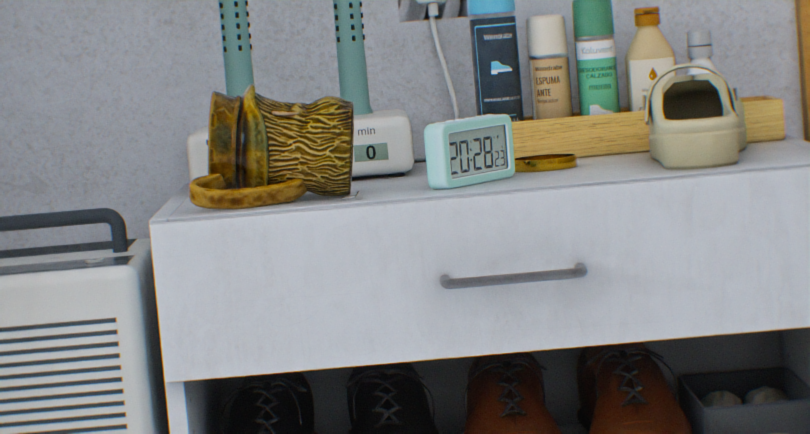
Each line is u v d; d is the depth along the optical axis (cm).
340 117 213.9
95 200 252.4
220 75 251.1
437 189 215.7
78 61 250.7
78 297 217.8
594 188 207.8
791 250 208.6
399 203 207.9
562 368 252.2
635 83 241.1
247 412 232.1
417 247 208.2
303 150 213.1
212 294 208.5
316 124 213.5
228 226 207.8
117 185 252.3
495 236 208.2
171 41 250.6
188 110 251.4
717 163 213.5
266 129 213.1
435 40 249.2
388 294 208.6
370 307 208.8
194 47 250.7
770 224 208.3
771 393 242.5
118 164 252.0
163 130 251.7
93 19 250.2
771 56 251.5
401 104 251.6
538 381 234.7
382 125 232.5
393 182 227.9
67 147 251.7
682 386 244.8
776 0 250.8
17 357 218.4
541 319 209.1
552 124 238.0
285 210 209.7
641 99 241.1
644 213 208.1
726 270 208.8
